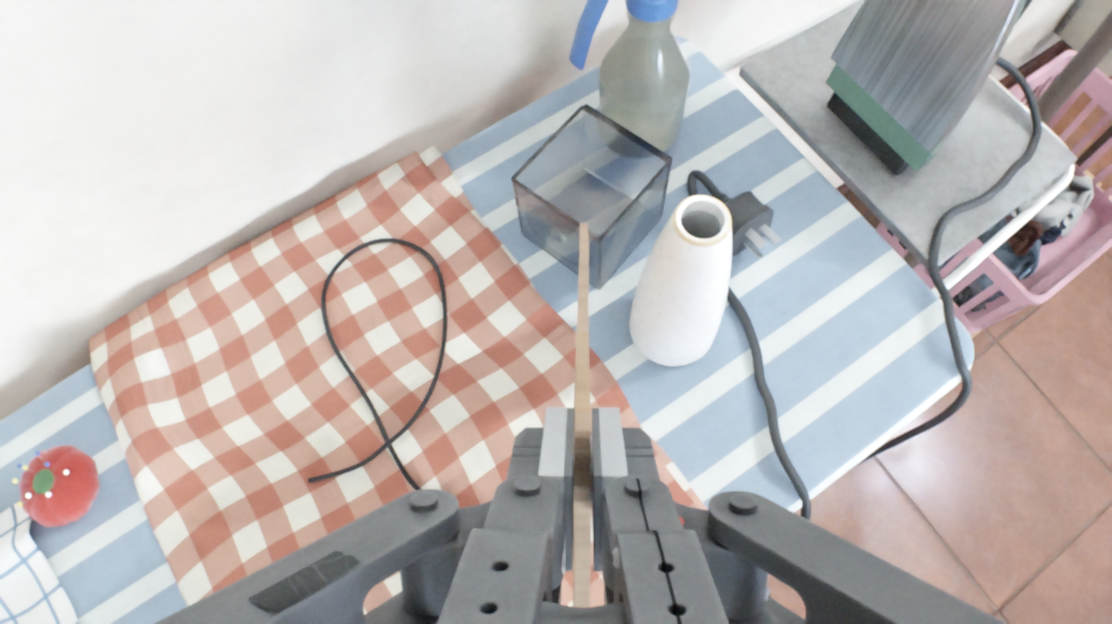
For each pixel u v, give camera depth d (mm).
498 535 104
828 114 554
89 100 378
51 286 465
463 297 506
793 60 576
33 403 493
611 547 115
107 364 490
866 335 485
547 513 119
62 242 443
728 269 387
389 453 465
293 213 561
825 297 497
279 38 423
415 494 123
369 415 476
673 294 393
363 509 452
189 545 446
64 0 326
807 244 514
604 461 140
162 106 411
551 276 512
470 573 95
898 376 473
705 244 350
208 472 465
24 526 450
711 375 479
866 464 1312
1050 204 1411
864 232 516
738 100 566
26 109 357
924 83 454
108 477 469
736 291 502
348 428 473
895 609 93
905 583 98
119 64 372
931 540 1253
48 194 408
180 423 477
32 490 432
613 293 505
